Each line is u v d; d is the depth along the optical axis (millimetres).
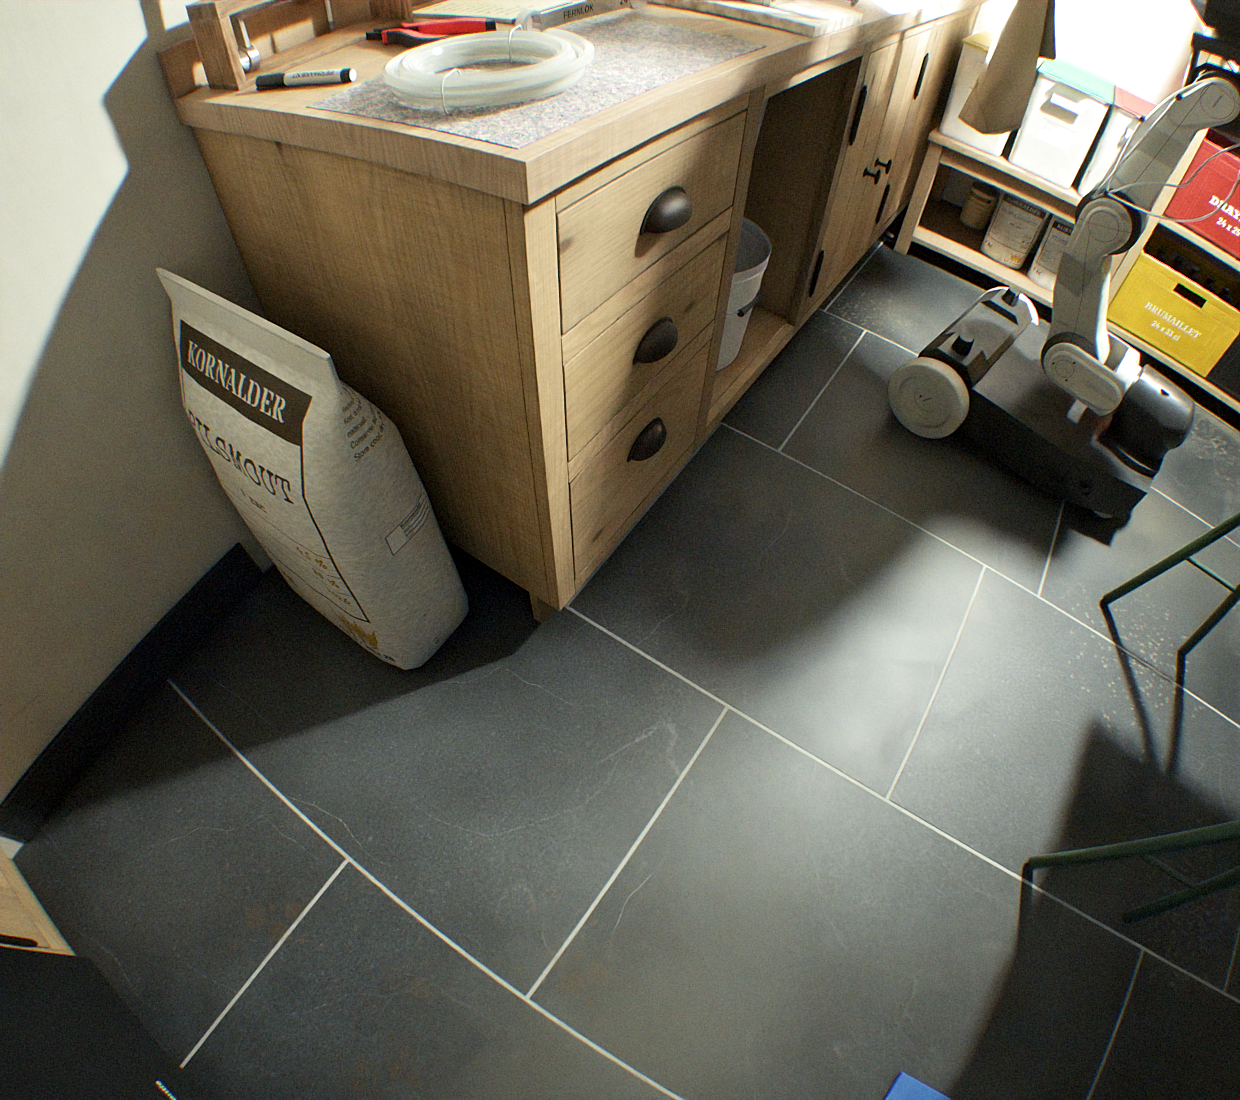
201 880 952
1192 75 745
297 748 1088
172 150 666
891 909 981
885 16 886
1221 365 1585
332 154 580
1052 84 1316
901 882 1004
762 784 1092
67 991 636
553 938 952
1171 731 1143
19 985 556
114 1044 622
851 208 1406
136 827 985
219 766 1059
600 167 567
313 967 900
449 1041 859
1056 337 1293
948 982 914
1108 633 1263
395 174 559
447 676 1174
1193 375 1662
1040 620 1275
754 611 1265
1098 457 1306
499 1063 846
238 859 978
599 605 1260
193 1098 651
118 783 1023
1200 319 1541
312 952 912
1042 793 1082
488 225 550
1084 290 1183
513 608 1251
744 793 1083
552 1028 879
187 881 948
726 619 1254
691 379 1097
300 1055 824
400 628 1037
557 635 1225
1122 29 1289
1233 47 637
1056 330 1293
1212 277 1594
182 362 796
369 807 1043
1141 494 1272
